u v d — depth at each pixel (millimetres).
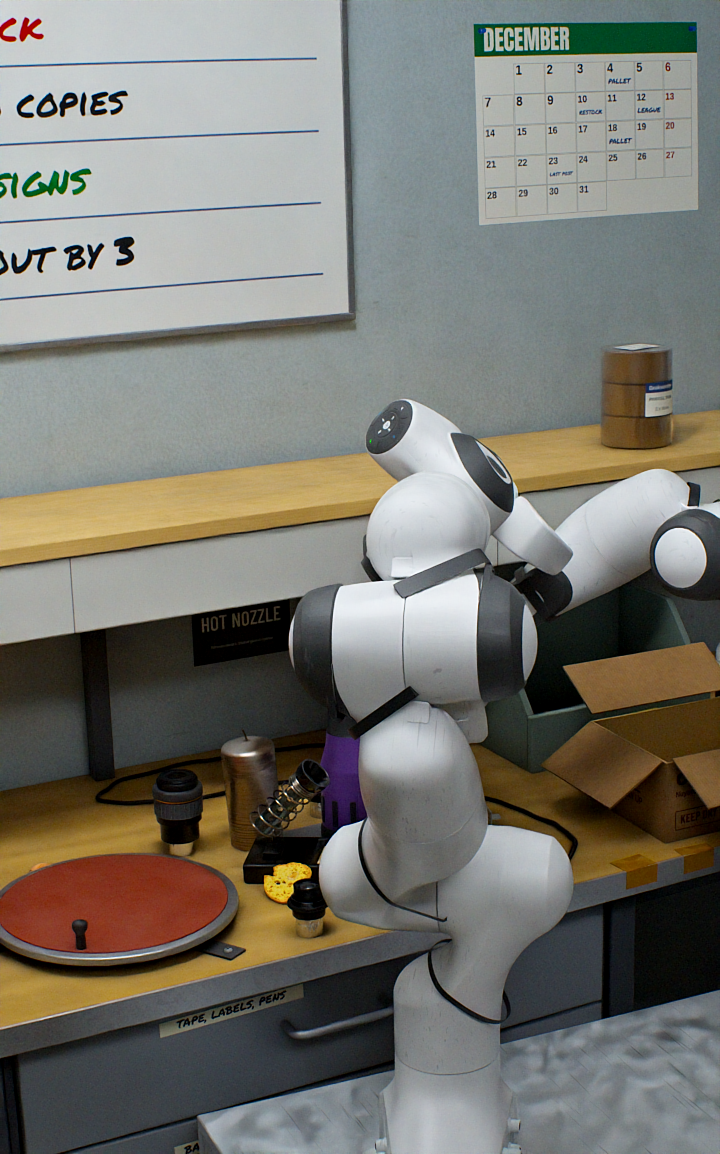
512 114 2754
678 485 2150
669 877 2294
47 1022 1933
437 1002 1809
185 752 2731
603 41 2800
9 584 2223
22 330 2466
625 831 2385
